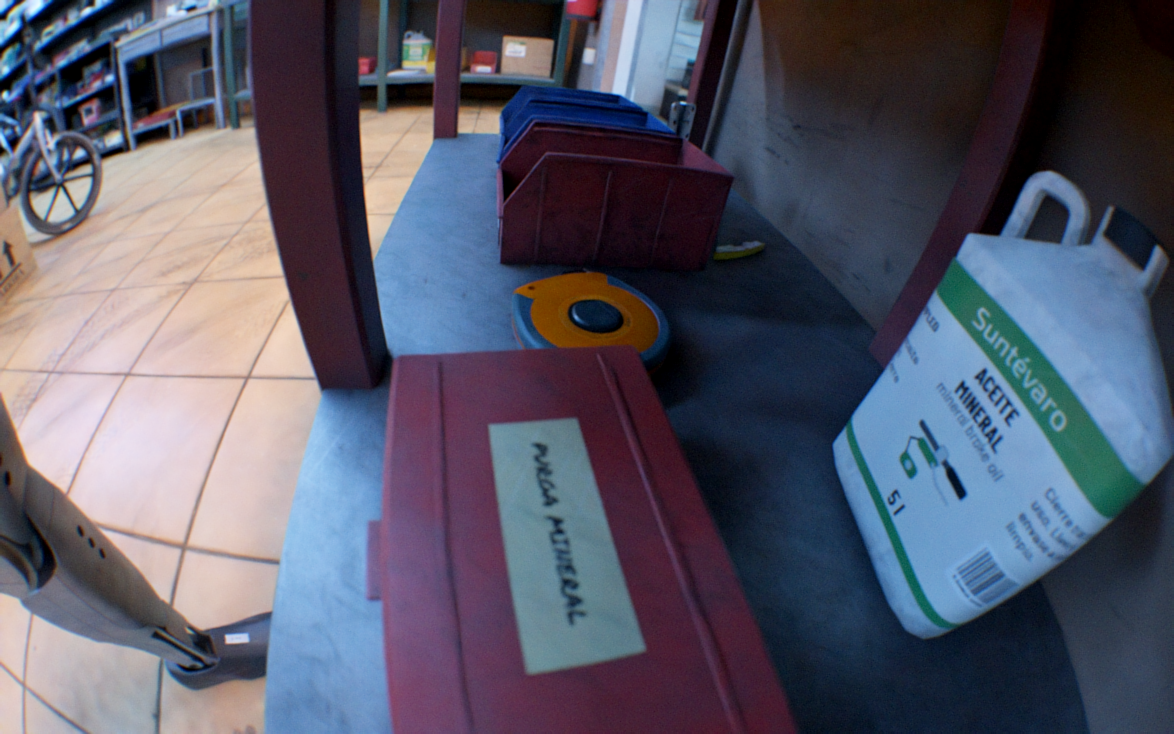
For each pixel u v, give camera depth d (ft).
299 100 0.540
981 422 0.554
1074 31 0.453
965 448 0.583
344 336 0.875
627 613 0.501
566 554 0.556
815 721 0.529
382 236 3.502
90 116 5.014
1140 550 0.395
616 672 0.440
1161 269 0.250
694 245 1.566
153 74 5.980
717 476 0.946
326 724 0.443
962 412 0.601
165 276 2.700
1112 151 0.495
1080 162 0.629
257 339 2.361
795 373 1.270
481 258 1.507
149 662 0.860
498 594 0.500
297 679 0.485
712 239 1.559
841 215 1.823
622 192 1.379
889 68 1.344
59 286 2.328
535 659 0.441
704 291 1.551
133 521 1.280
